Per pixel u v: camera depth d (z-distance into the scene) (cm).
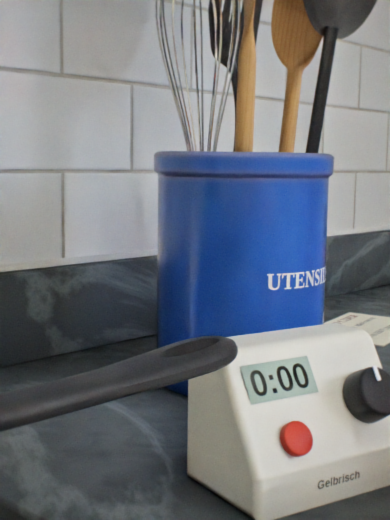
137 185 68.5
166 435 44.5
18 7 57.8
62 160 62.2
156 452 41.9
